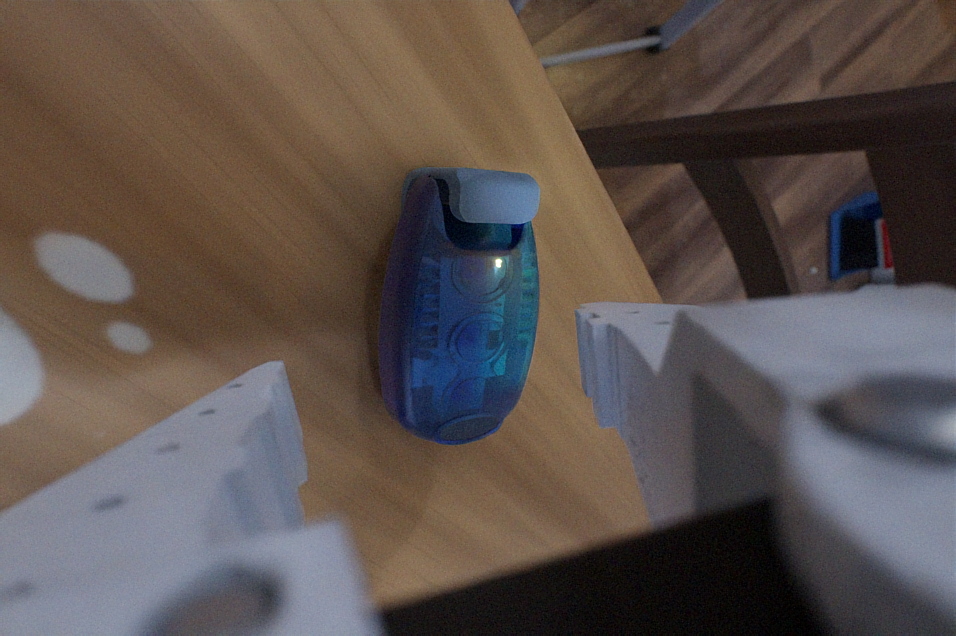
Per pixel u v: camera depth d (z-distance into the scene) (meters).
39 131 0.089
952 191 0.329
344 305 0.126
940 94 0.291
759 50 1.312
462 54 0.124
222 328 0.113
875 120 0.307
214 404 0.062
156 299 0.105
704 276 1.455
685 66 1.195
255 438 0.054
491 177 0.111
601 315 0.082
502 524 0.178
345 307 0.127
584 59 1.046
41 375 0.099
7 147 0.087
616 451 0.200
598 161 0.462
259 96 0.105
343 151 0.116
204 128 0.101
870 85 1.626
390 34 0.114
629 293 0.179
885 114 0.303
